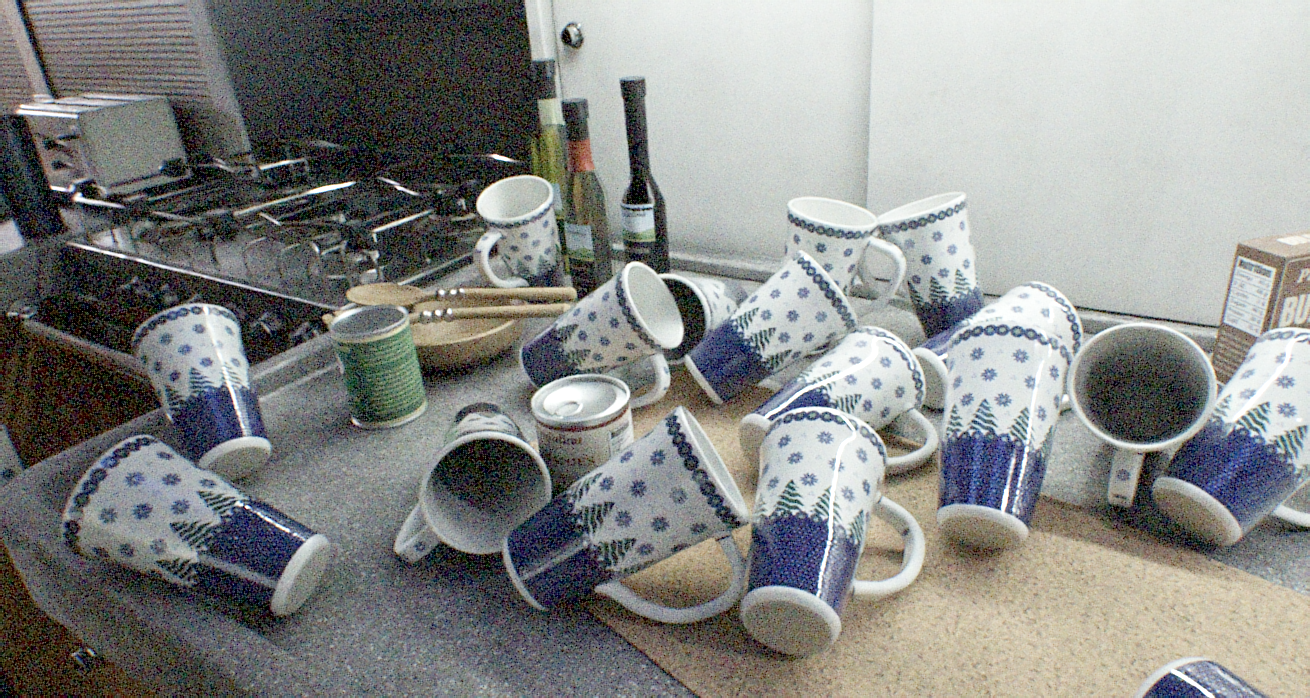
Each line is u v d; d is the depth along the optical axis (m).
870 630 0.566
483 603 0.620
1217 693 0.421
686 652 0.560
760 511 0.575
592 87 1.234
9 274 1.469
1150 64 0.831
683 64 1.137
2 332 1.489
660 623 0.586
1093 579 0.595
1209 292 0.881
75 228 1.696
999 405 0.622
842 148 1.061
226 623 0.577
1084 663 0.528
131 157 1.765
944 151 0.972
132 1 1.812
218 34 1.691
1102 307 0.944
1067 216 0.927
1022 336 0.644
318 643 0.595
